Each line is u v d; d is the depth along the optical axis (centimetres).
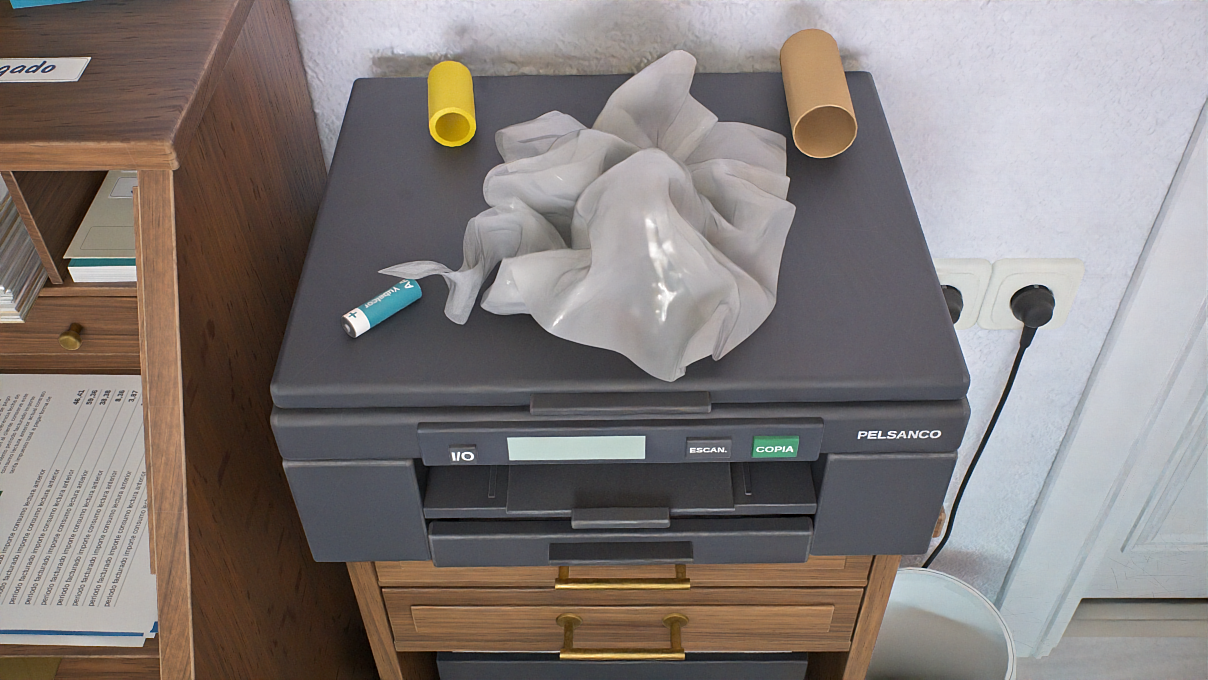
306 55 90.0
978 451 119.6
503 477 71.9
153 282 63.2
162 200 62.8
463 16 87.6
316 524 70.9
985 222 101.4
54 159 61.1
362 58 90.2
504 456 65.5
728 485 70.7
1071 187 98.7
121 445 78.1
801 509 70.5
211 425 68.5
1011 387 112.3
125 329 81.5
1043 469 125.9
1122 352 110.6
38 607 69.0
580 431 64.0
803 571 86.6
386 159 78.0
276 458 81.6
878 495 69.3
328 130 95.0
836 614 90.8
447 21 87.9
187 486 64.7
